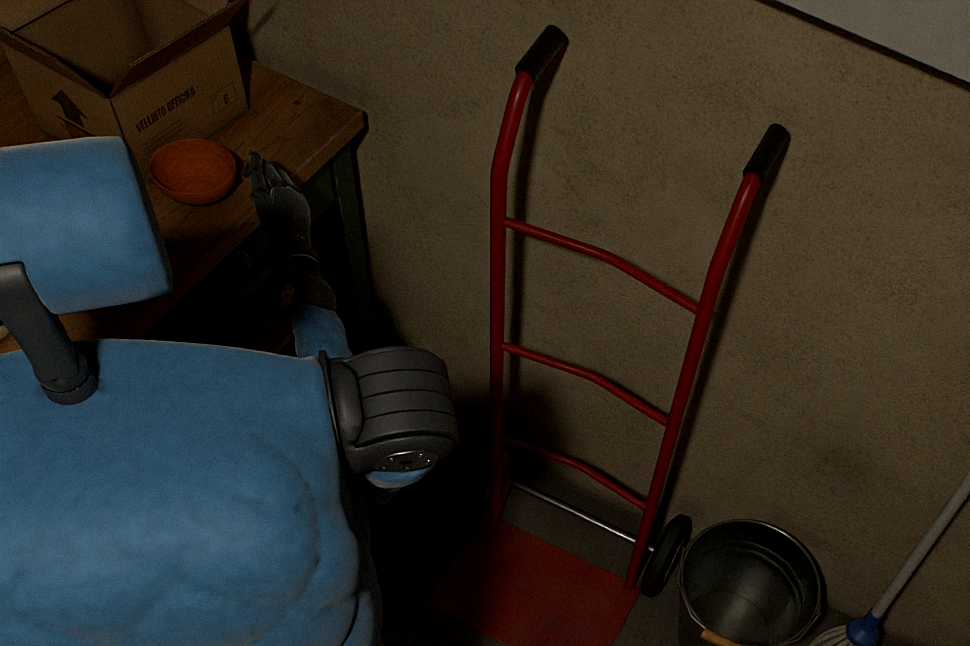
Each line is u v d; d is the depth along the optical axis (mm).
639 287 1744
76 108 1393
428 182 1762
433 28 1501
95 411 766
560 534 2268
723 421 1934
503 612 2135
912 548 1996
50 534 711
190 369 805
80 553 714
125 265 680
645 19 1343
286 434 803
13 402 759
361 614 908
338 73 1652
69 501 721
